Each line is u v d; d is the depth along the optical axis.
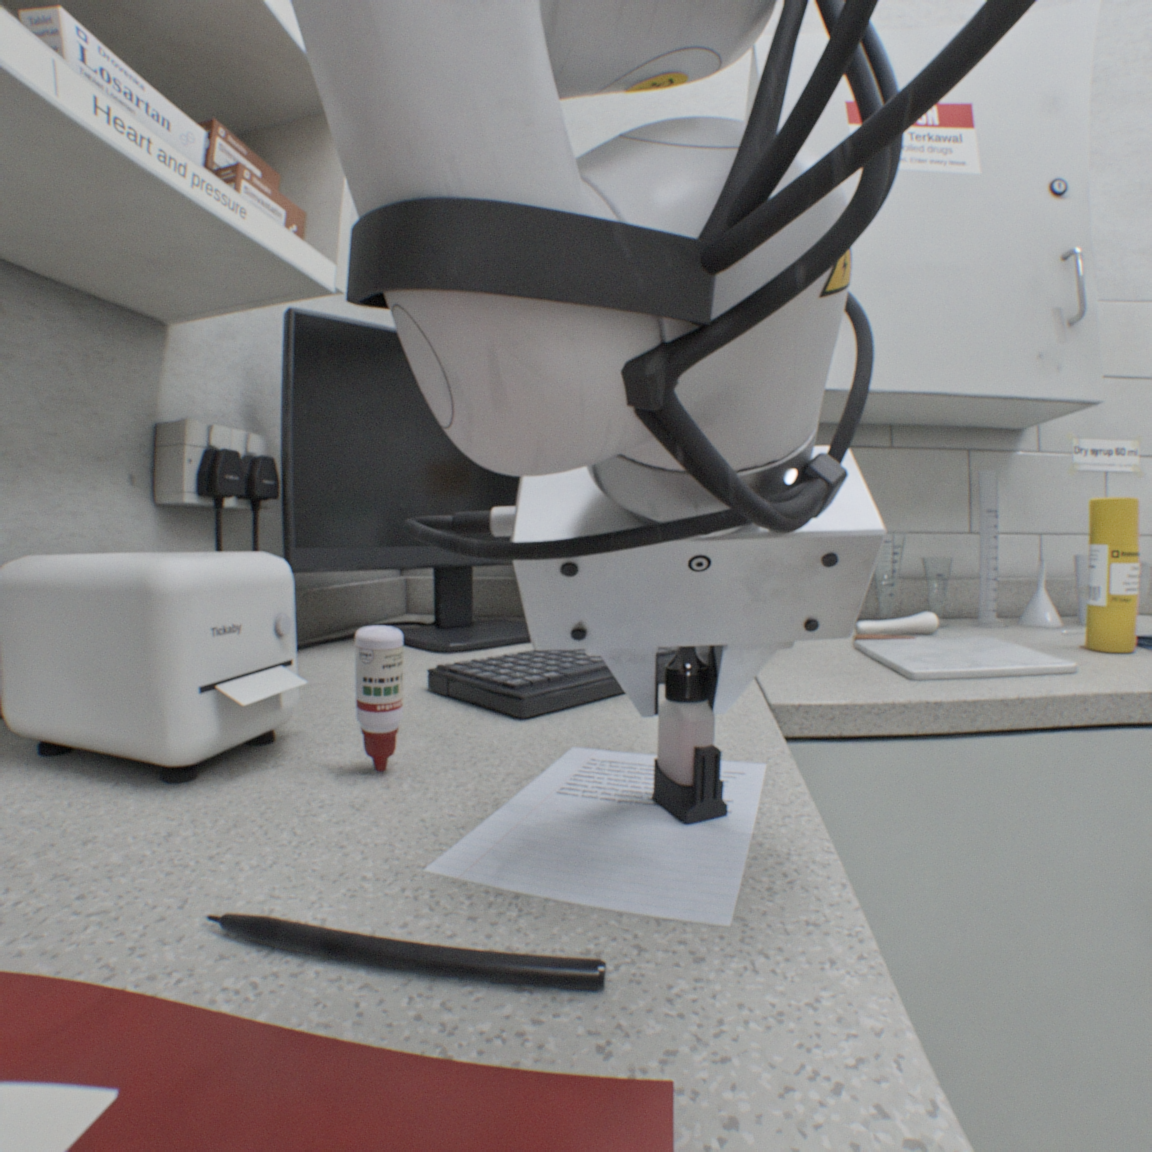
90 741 0.310
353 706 0.508
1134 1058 0.473
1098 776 0.472
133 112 0.312
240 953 0.177
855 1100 0.121
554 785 0.345
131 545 0.556
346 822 0.288
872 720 0.507
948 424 0.998
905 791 0.505
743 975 0.174
